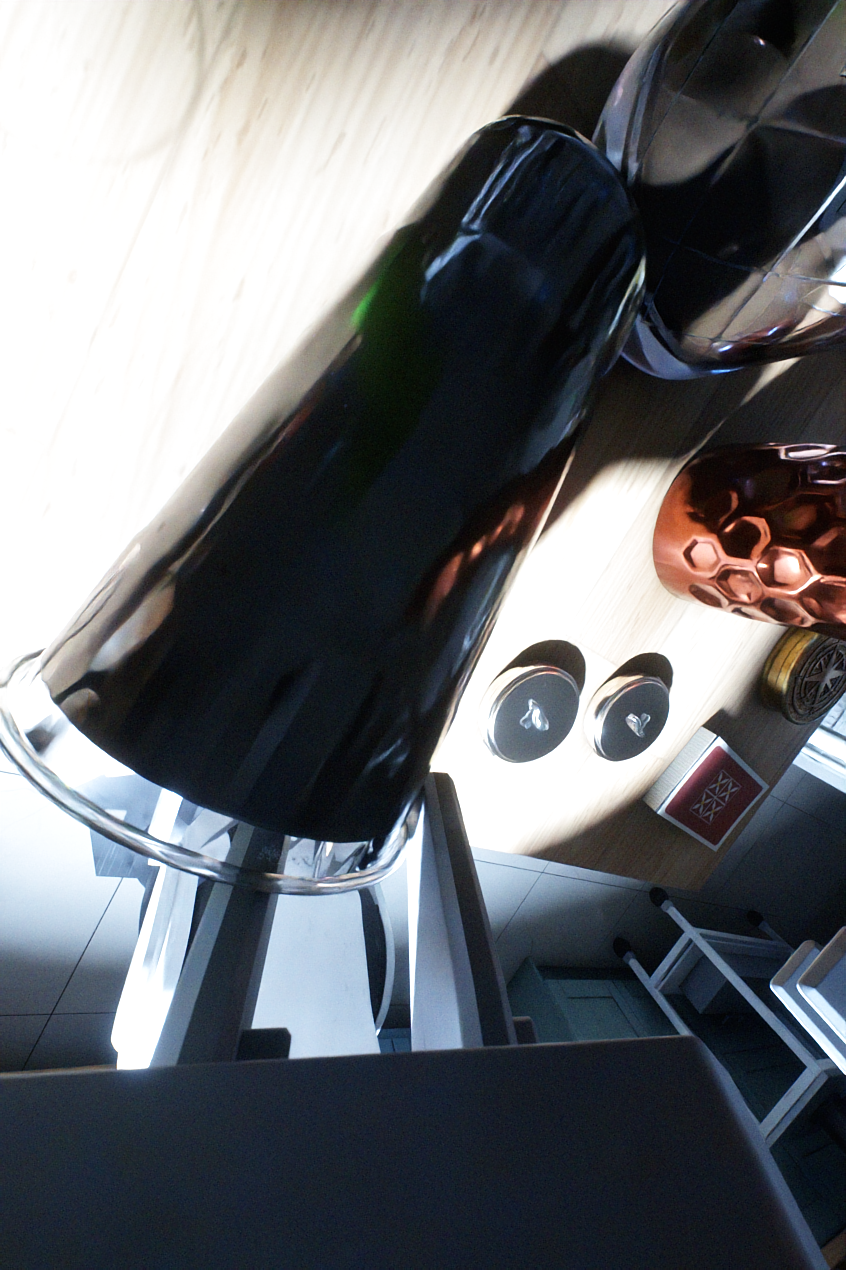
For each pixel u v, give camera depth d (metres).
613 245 0.090
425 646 0.082
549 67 0.127
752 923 2.263
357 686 0.075
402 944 1.367
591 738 0.221
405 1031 1.406
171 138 0.104
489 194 0.083
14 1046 0.992
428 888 0.088
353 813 0.080
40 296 0.105
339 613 0.073
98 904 0.952
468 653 0.094
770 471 0.162
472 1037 0.061
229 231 0.113
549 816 0.242
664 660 0.233
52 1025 1.010
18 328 0.105
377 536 0.075
